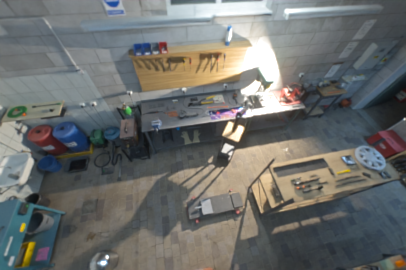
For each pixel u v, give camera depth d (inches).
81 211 112.97
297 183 84.27
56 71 92.70
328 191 83.66
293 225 111.96
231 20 89.33
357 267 91.67
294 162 92.09
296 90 127.84
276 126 148.20
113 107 121.80
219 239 106.28
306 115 158.50
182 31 88.88
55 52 84.87
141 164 133.19
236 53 104.43
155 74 105.03
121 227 108.40
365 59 126.87
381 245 107.02
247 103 100.18
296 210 117.29
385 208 119.79
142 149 133.91
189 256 100.94
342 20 102.18
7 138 103.56
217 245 104.46
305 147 146.52
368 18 104.64
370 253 104.48
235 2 88.00
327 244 106.46
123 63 96.64
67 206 114.45
